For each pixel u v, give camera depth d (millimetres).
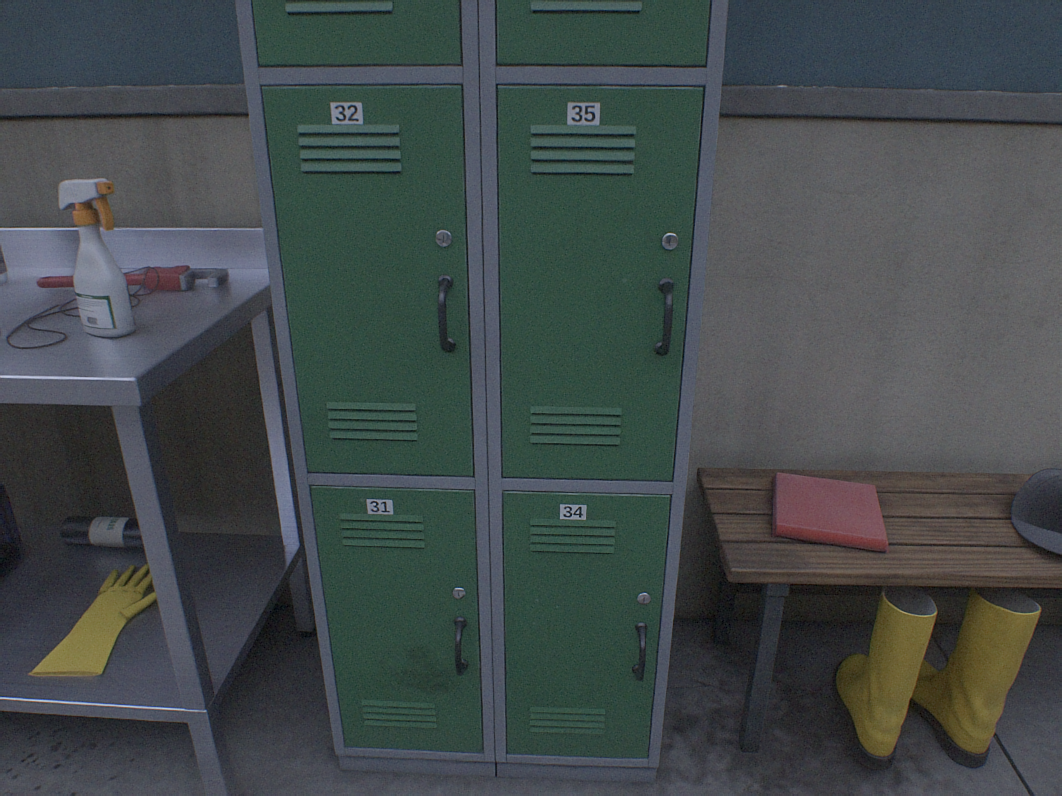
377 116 958
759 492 1527
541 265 1024
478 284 1038
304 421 1130
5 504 1597
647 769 1390
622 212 992
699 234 999
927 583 1284
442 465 1149
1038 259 1466
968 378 1568
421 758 1390
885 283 1499
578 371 1081
